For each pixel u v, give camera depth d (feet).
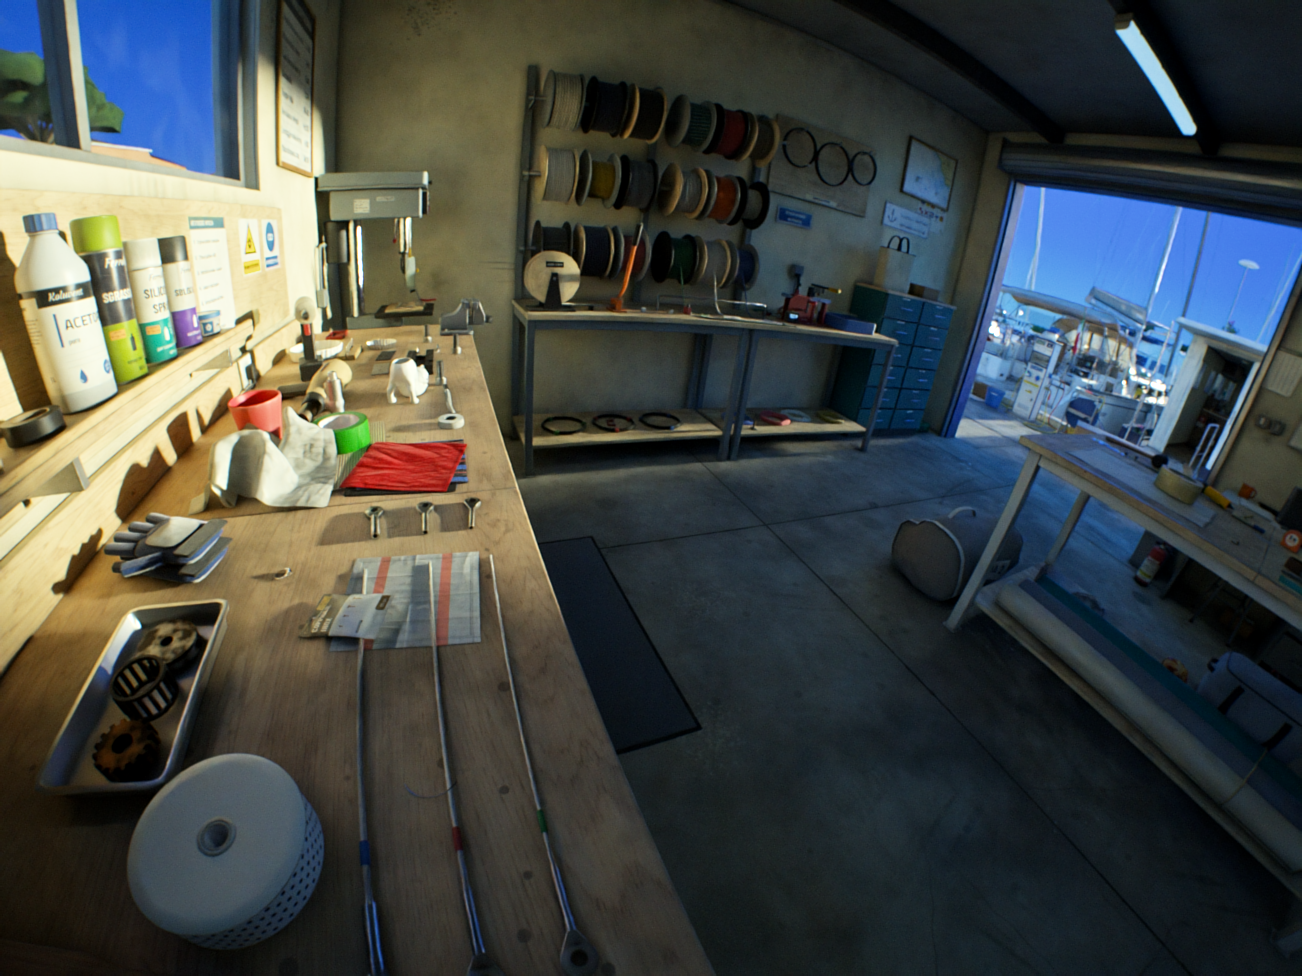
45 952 0.441
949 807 3.906
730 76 8.013
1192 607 7.123
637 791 4.015
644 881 0.996
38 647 1.099
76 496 1.471
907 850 3.544
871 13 5.962
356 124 6.295
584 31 6.748
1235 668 3.805
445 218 7.751
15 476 0.832
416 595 1.768
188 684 1.195
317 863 0.860
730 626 6.067
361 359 4.561
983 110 9.297
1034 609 5.421
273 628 1.489
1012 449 14.531
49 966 0.427
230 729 1.117
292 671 1.354
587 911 0.917
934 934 2.854
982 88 7.436
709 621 6.114
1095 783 3.973
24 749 0.810
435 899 0.881
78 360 1.217
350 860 0.910
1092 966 2.378
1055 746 4.472
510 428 10.364
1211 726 3.526
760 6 7.131
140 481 1.995
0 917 0.488
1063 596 5.725
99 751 0.860
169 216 2.105
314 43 4.256
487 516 2.307
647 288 9.906
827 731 4.737
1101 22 4.301
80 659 1.128
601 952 0.837
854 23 7.022
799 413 12.185
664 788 4.067
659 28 7.095
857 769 4.327
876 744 4.596
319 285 6.079
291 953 0.690
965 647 5.976
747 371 9.542
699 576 6.904
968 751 4.486
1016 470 12.698
